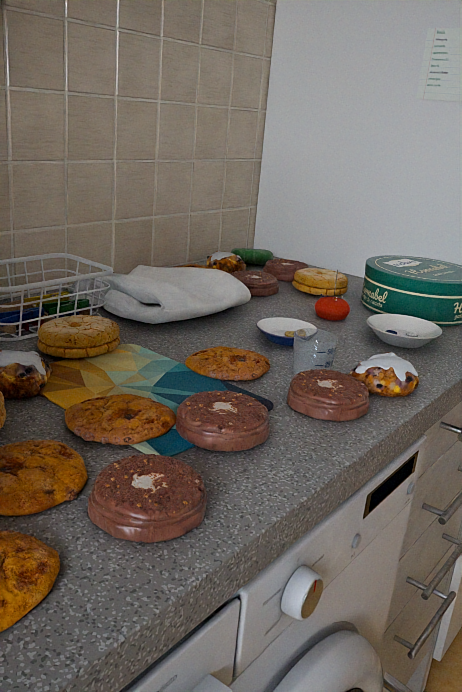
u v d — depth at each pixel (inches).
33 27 35.38
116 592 16.46
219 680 21.34
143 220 46.06
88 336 29.95
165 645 16.67
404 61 45.86
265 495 21.18
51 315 33.31
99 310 38.06
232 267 48.76
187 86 45.85
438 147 45.78
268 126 53.85
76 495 20.03
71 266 42.06
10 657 14.31
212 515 19.91
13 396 26.00
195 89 46.56
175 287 36.09
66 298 37.47
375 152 48.70
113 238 44.35
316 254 53.84
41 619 15.42
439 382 31.81
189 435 23.62
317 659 26.72
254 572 19.67
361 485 25.12
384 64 46.77
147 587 16.73
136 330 35.30
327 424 26.45
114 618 15.64
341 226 51.84
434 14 43.93
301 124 51.95
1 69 34.60
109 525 18.38
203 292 38.15
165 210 47.56
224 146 50.84
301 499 21.14
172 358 31.87
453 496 45.60
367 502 28.13
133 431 23.43
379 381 29.39
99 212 42.66
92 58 38.93
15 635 14.90
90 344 29.96
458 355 35.83
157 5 41.72
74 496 19.93
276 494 21.29
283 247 55.68
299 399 27.08
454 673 59.82
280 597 23.44
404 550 39.08
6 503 18.96
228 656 21.38
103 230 43.36
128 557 17.76
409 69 45.77
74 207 40.94
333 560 26.81
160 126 44.85
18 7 34.42
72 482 20.26
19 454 21.07
